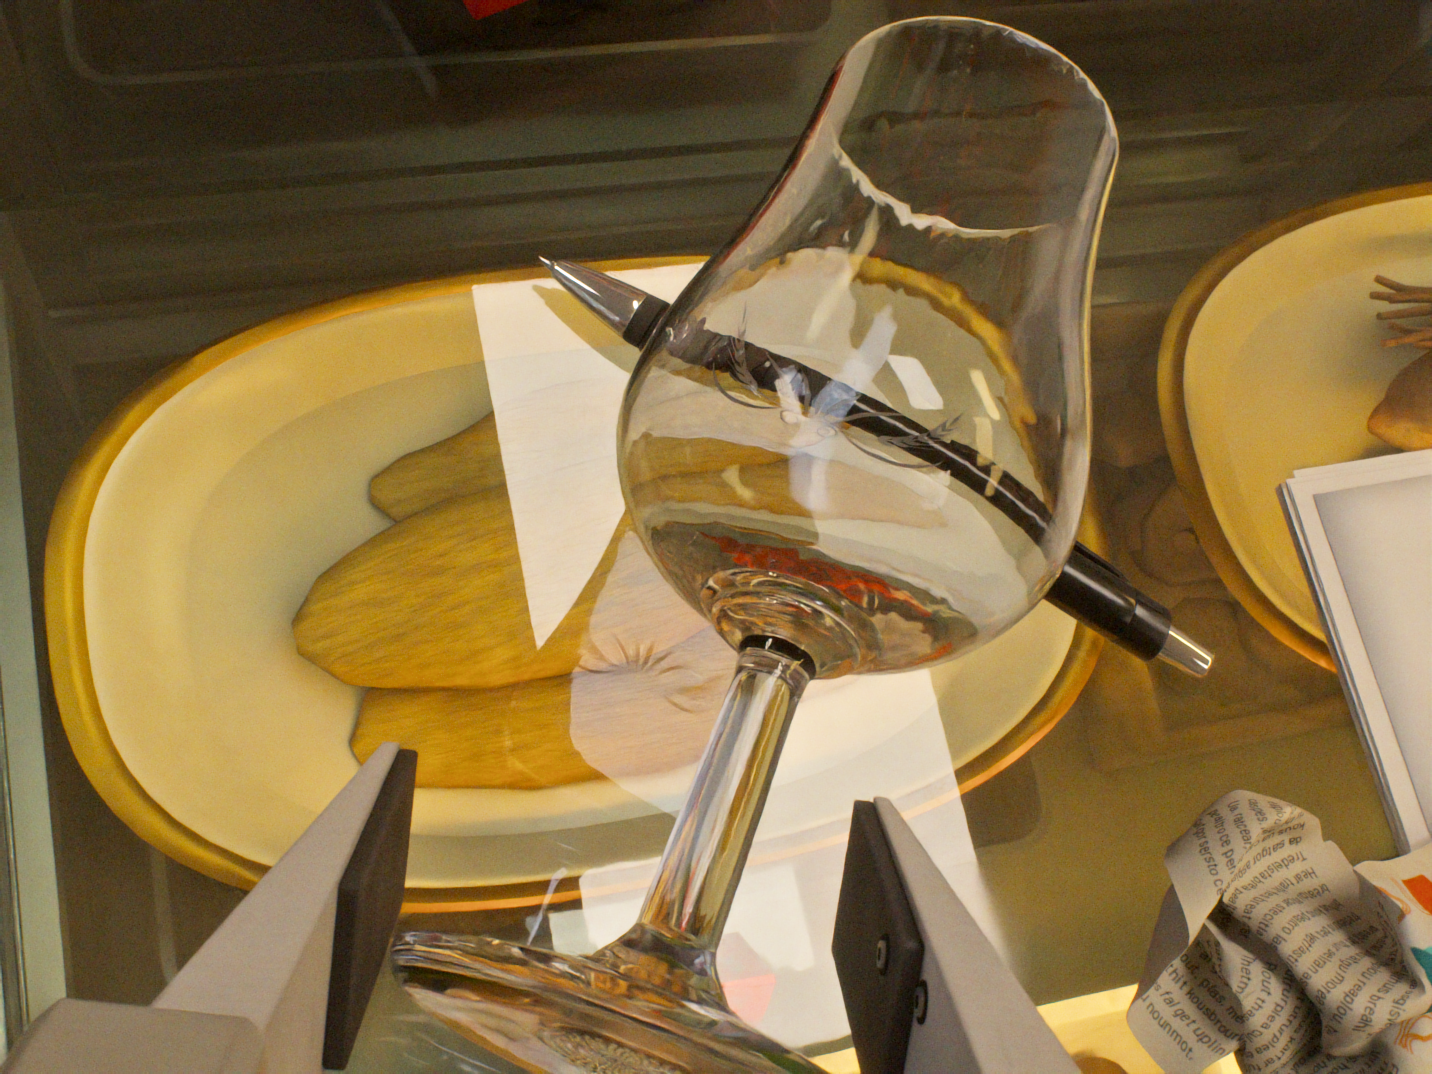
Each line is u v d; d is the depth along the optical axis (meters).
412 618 0.454
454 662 0.449
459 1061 0.628
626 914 0.620
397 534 0.464
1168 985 0.276
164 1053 0.095
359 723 0.457
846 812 0.459
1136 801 0.716
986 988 0.124
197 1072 0.094
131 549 0.451
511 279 0.491
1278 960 0.266
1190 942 0.261
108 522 0.447
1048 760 0.714
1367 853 0.729
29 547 0.475
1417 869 0.273
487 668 0.449
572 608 0.458
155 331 0.693
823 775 0.479
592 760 0.460
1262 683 0.691
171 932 0.576
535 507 0.468
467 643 0.451
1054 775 0.712
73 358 0.682
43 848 0.445
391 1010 0.629
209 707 0.454
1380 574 0.306
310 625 0.453
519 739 0.457
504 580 0.460
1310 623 0.509
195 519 0.469
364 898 0.132
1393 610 0.304
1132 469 0.725
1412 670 0.301
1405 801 0.292
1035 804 0.658
